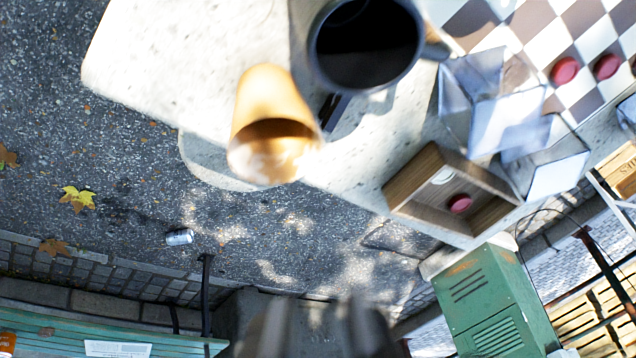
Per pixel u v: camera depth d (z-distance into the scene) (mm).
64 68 1051
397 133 454
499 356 1783
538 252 2412
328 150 455
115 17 297
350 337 103
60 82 1080
